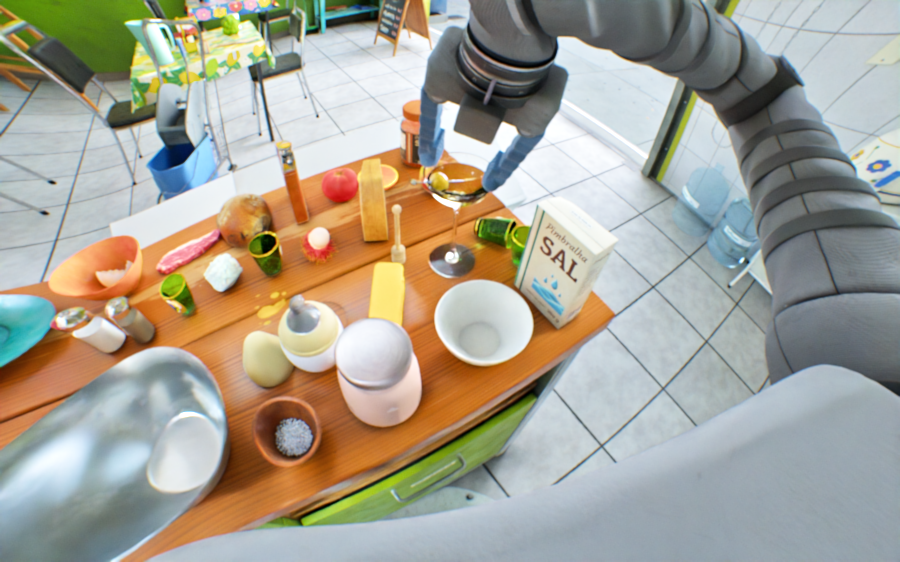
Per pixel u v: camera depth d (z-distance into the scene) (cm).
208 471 35.0
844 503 9.0
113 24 300.1
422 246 62.4
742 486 9.0
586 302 57.6
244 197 58.1
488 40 20.6
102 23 297.1
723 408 140.9
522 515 8.9
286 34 411.0
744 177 31.2
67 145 233.5
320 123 261.3
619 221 215.9
